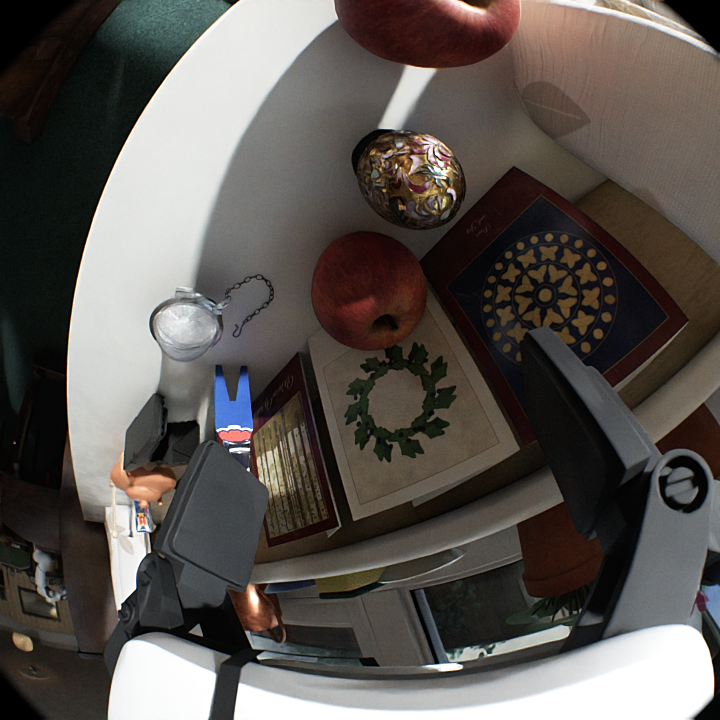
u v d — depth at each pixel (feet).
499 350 0.493
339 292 0.460
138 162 0.293
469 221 0.576
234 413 0.704
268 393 0.899
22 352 2.176
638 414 0.366
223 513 0.240
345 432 0.623
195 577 0.181
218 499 0.242
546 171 0.510
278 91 0.292
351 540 0.824
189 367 0.732
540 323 0.438
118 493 1.363
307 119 0.348
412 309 0.495
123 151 0.263
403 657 0.943
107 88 0.812
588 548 0.474
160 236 0.422
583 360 0.374
